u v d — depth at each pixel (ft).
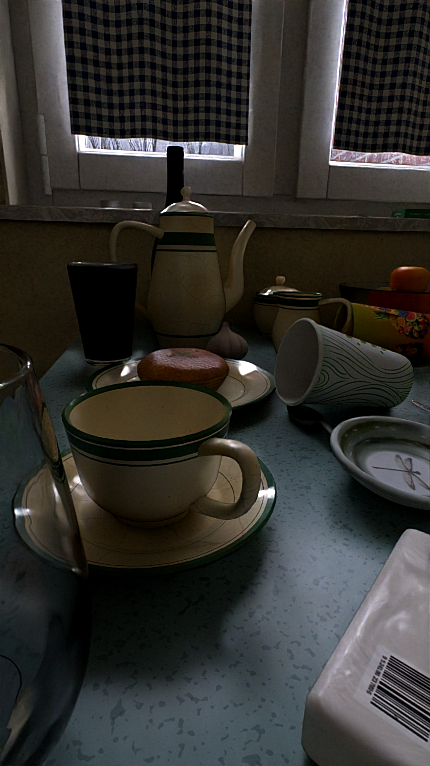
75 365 1.707
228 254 2.634
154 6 2.415
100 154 2.676
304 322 1.204
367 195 2.988
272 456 0.981
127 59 2.494
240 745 0.406
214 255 1.885
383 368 1.173
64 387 1.436
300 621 0.544
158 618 0.544
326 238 2.687
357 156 6.364
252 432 1.109
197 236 1.807
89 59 2.461
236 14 2.514
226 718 0.430
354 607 0.567
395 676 0.396
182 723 0.424
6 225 2.410
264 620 0.545
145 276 2.607
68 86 2.474
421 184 3.016
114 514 0.655
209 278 1.856
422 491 0.796
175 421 0.835
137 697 0.448
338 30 2.638
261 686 0.462
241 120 2.693
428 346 1.787
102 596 0.577
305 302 1.730
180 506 0.642
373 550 0.677
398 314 1.787
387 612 0.467
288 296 1.742
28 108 2.601
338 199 2.977
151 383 0.828
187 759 0.394
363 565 0.644
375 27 2.633
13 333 2.607
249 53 2.590
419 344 1.779
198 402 0.805
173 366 1.249
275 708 0.440
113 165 2.706
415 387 1.513
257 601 0.574
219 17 2.474
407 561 0.545
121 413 0.813
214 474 0.680
